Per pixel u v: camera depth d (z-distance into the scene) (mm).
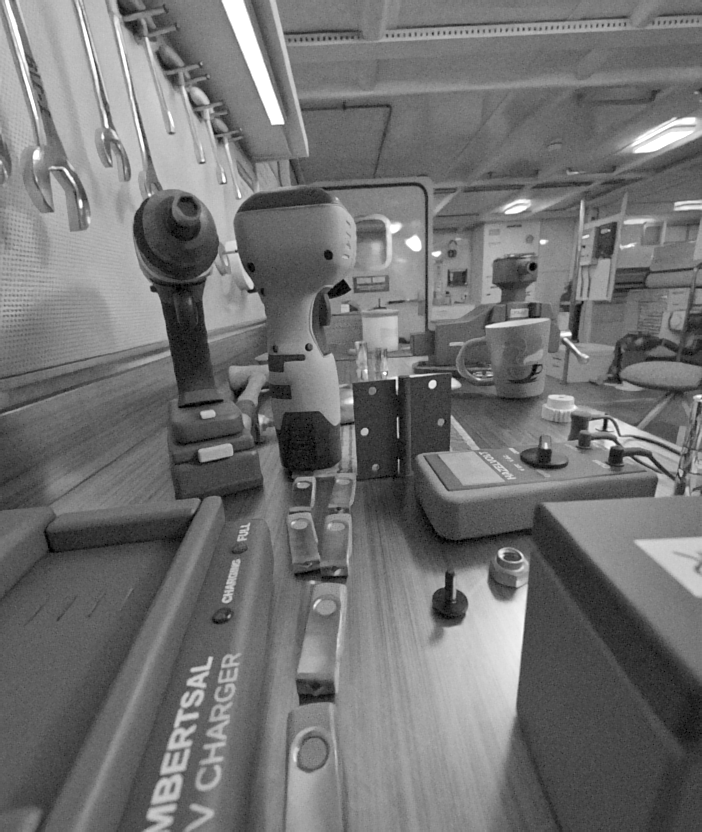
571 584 104
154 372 543
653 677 75
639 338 3823
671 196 4276
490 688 163
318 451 366
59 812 85
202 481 329
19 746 113
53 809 86
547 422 482
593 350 4364
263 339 1277
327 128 2096
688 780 71
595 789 97
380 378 544
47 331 350
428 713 155
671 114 2170
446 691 163
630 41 1430
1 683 133
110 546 208
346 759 141
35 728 118
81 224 330
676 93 1882
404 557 248
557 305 5411
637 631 79
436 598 207
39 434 336
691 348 3803
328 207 282
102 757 95
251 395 583
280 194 285
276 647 188
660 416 3186
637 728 80
